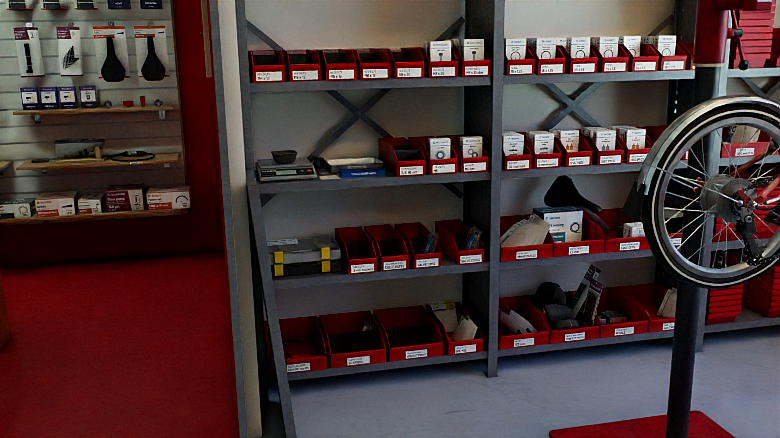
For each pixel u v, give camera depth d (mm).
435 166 2701
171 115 4500
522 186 3175
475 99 2917
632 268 3392
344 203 3016
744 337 3290
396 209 3072
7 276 4309
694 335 2178
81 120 4393
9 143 4343
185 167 4587
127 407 2752
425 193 3084
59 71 4305
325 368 2784
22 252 4507
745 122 1602
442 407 2714
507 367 3031
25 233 4485
